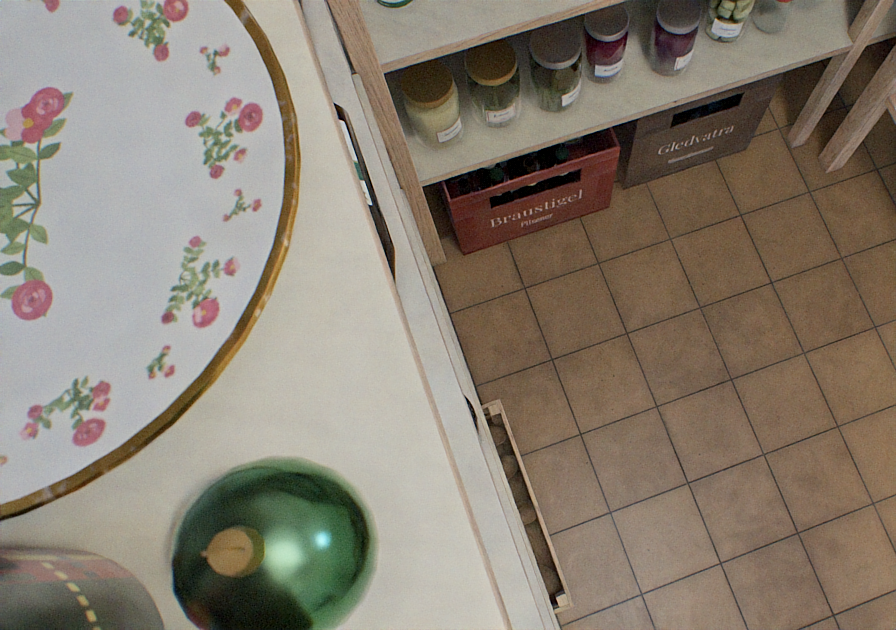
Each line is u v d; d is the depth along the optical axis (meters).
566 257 1.832
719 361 1.782
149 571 0.247
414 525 0.253
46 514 0.250
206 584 0.192
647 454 1.725
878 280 1.843
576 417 1.740
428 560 0.251
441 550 0.251
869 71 1.980
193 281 0.257
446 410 0.618
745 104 1.678
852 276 1.843
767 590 1.663
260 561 0.191
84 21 0.283
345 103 0.681
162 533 0.250
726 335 1.798
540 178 1.591
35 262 0.262
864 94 1.640
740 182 1.893
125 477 0.254
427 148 1.446
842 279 1.841
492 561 0.591
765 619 1.649
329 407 0.261
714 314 1.810
